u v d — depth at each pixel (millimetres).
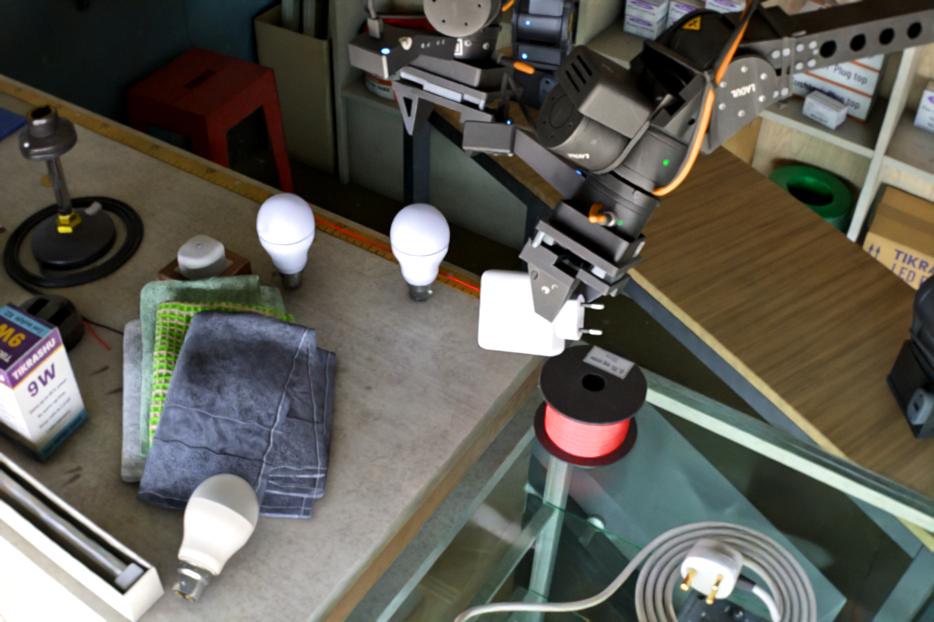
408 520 883
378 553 819
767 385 1103
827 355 1140
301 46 2479
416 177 1695
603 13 2033
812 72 1846
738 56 655
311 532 807
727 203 1355
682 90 663
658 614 750
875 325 1180
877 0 695
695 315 1186
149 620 739
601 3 2002
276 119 2365
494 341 794
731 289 1222
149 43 2271
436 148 2446
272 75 2289
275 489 826
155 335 921
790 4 1924
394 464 861
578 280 743
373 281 1035
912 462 1020
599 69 656
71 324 943
